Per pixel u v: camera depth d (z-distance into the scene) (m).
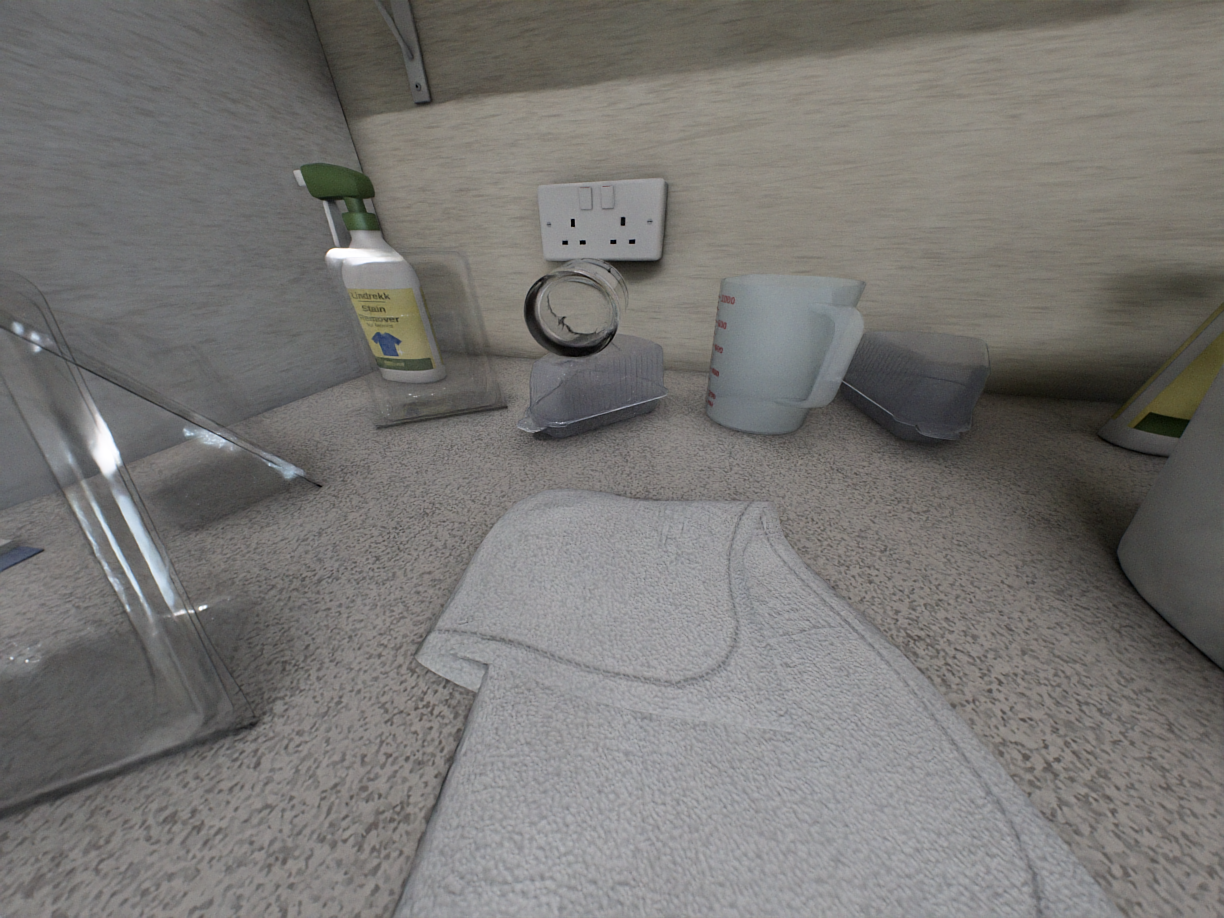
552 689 0.140
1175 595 0.163
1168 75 0.269
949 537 0.217
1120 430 0.304
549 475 0.280
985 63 0.289
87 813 0.116
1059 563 0.199
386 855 0.107
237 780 0.122
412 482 0.275
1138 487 0.257
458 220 0.479
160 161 0.309
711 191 0.386
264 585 0.193
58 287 0.271
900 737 0.127
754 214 0.386
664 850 0.103
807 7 0.298
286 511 0.246
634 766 0.119
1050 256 0.341
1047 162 0.309
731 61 0.328
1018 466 0.283
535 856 0.103
